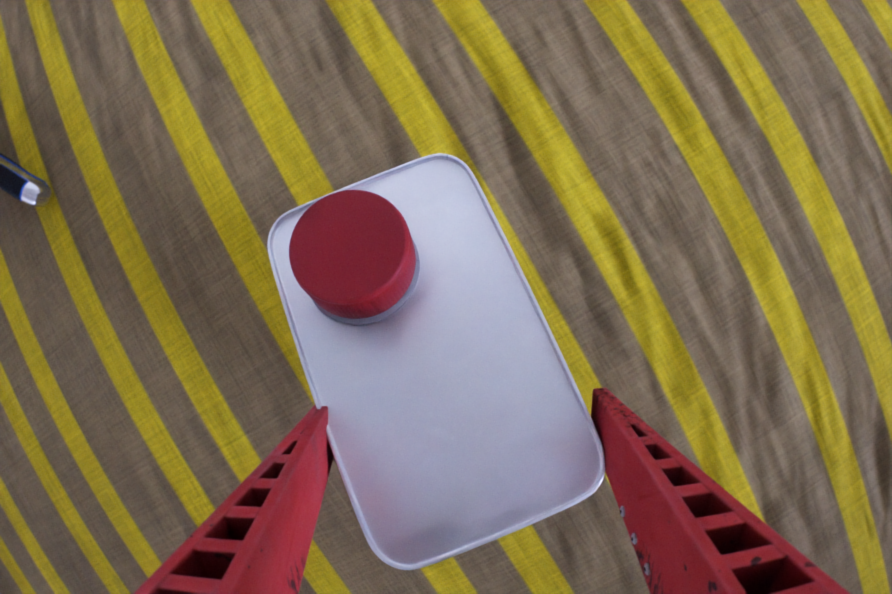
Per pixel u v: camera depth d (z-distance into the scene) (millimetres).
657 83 329
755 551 68
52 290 387
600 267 341
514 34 336
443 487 129
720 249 332
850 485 330
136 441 387
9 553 420
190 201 367
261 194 361
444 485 129
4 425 405
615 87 332
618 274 340
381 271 128
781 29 315
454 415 135
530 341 140
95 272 380
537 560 359
